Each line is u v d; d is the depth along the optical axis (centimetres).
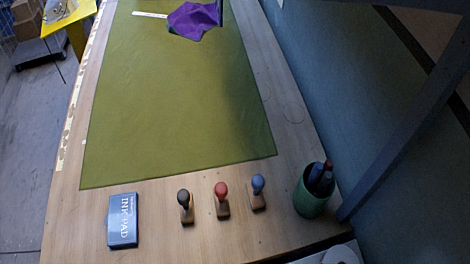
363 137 51.4
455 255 28.4
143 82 78.2
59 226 51.8
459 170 27.8
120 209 54.0
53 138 172.7
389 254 44.4
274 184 61.1
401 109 38.9
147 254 50.6
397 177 41.5
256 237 54.0
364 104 49.7
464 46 21.2
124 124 68.9
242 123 70.6
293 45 83.2
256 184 52.8
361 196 45.9
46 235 50.1
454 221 28.8
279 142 67.8
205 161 63.7
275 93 77.6
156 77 79.5
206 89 77.1
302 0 71.1
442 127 30.4
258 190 53.7
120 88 76.5
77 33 125.4
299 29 76.6
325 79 65.2
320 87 68.6
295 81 85.9
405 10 34.3
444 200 30.7
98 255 49.4
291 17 81.2
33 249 126.7
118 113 71.0
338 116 61.0
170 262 50.1
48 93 198.8
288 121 71.8
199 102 74.2
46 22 109.7
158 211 56.1
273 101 75.7
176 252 51.4
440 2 16.0
